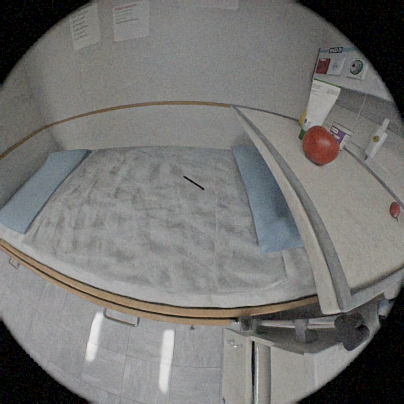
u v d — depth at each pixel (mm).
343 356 81
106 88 615
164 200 542
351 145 340
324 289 65
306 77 477
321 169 163
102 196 548
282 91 579
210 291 327
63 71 469
